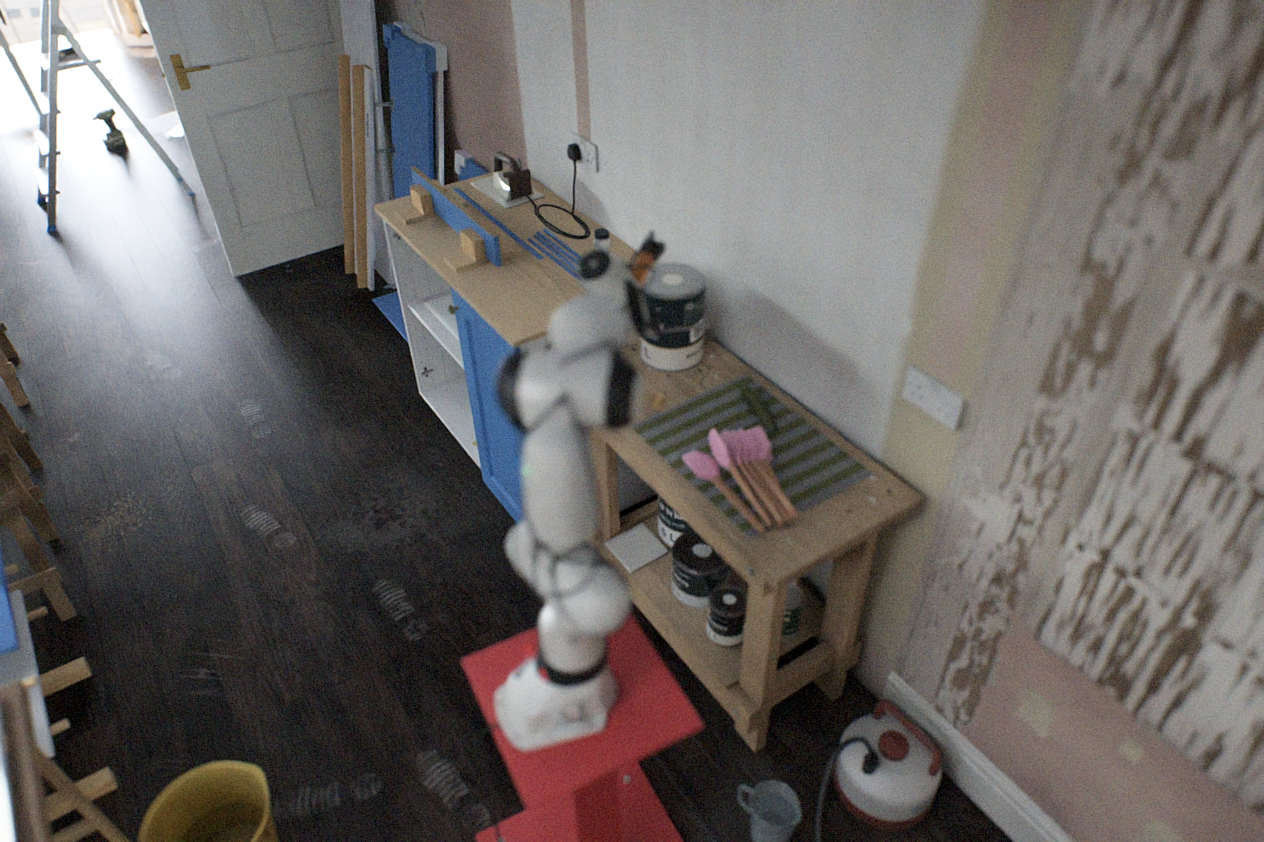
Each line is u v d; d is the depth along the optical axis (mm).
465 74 3321
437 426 3503
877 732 2265
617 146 2602
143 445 3459
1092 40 1344
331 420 3548
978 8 1481
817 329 2142
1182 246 1345
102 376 3821
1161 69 1277
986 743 2182
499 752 2420
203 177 4111
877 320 1957
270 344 3978
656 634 2708
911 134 1693
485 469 3054
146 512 3172
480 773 2375
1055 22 1381
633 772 2353
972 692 2155
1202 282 1339
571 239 2794
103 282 4444
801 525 1955
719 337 2519
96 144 5848
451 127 3631
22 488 2850
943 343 1820
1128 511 1596
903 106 1684
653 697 1658
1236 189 1253
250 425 3537
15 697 1735
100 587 2908
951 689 2220
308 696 2571
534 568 1384
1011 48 1458
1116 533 1635
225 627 2769
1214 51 1212
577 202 2943
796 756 2390
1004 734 2113
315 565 2958
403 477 3279
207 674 2637
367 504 3175
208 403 3655
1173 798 1753
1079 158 1430
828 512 1984
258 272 4482
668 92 2295
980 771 2221
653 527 2745
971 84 1545
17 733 1674
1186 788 1717
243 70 3973
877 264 1894
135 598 2868
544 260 2695
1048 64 1416
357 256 4224
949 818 2251
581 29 2533
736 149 2148
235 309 4215
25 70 7087
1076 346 1562
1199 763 1669
